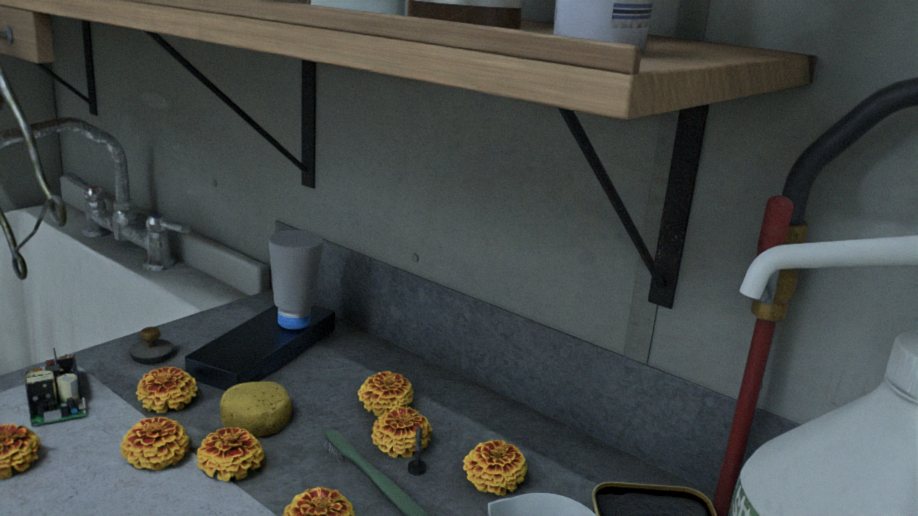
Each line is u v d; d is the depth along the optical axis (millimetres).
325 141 948
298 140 981
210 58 1063
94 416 746
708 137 638
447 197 840
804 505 399
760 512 424
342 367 881
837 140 531
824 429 419
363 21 441
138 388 768
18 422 726
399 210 892
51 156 1432
